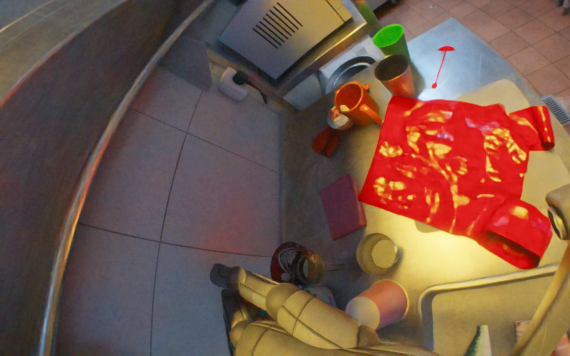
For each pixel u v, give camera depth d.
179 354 0.244
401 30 0.368
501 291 0.189
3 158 0.065
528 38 0.652
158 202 0.325
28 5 0.076
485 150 0.243
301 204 0.574
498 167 0.225
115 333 0.194
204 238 0.369
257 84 0.646
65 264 0.064
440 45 0.373
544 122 0.170
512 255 0.194
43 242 0.141
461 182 0.283
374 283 0.348
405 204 0.348
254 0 0.435
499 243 0.215
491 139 0.236
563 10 0.465
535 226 0.151
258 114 0.628
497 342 0.164
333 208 0.478
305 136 0.658
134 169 0.308
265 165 0.571
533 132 0.201
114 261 0.236
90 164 0.087
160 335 0.239
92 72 0.151
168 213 0.333
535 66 0.627
